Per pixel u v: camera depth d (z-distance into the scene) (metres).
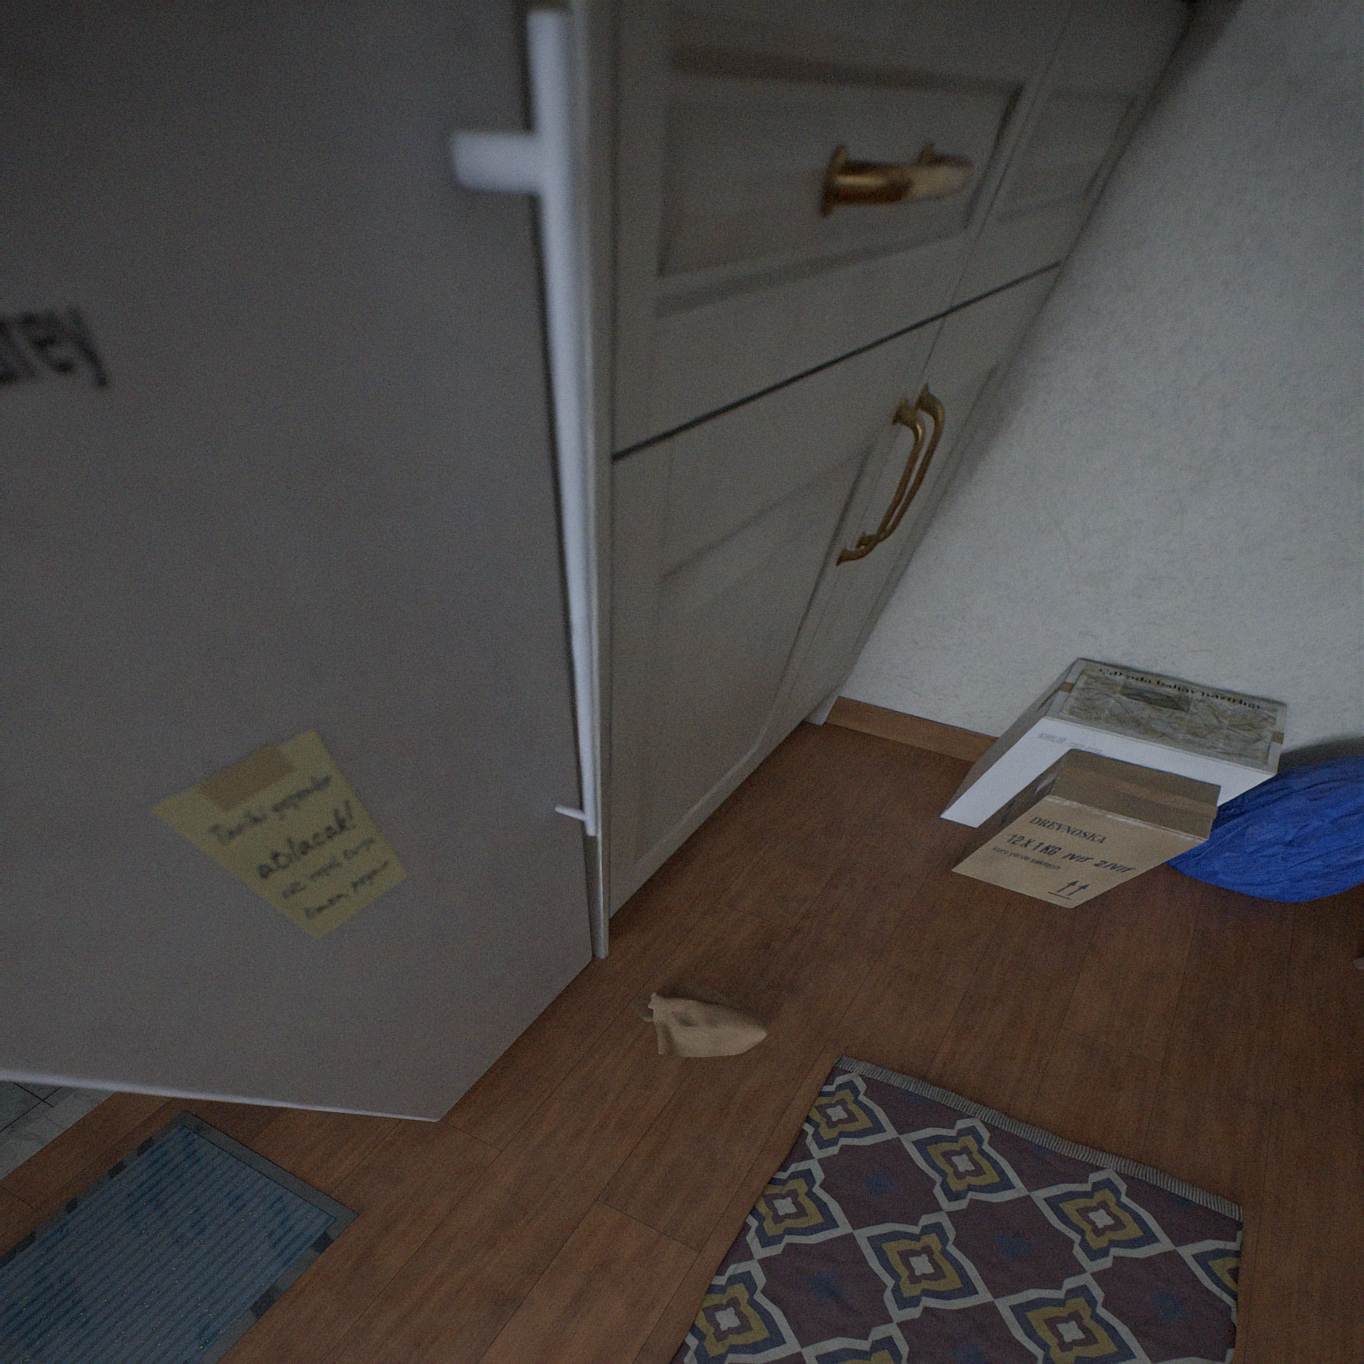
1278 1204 0.733
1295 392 0.629
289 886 0.257
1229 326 0.610
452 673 0.259
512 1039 0.773
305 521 0.171
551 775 0.396
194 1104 0.782
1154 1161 0.761
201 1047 0.277
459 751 0.298
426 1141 0.760
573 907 0.627
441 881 0.364
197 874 0.216
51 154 0.101
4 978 0.182
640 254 0.202
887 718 1.212
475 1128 0.770
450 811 0.324
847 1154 0.753
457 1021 0.551
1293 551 0.739
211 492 0.148
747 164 0.217
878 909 0.992
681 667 0.457
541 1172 0.740
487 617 0.255
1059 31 0.330
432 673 0.249
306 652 0.196
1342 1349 0.648
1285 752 0.951
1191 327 0.621
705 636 0.457
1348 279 0.558
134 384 0.126
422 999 0.453
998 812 1.021
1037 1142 0.771
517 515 0.233
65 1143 0.751
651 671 0.428
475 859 0.382
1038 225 0.488
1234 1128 0.787
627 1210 0.717
